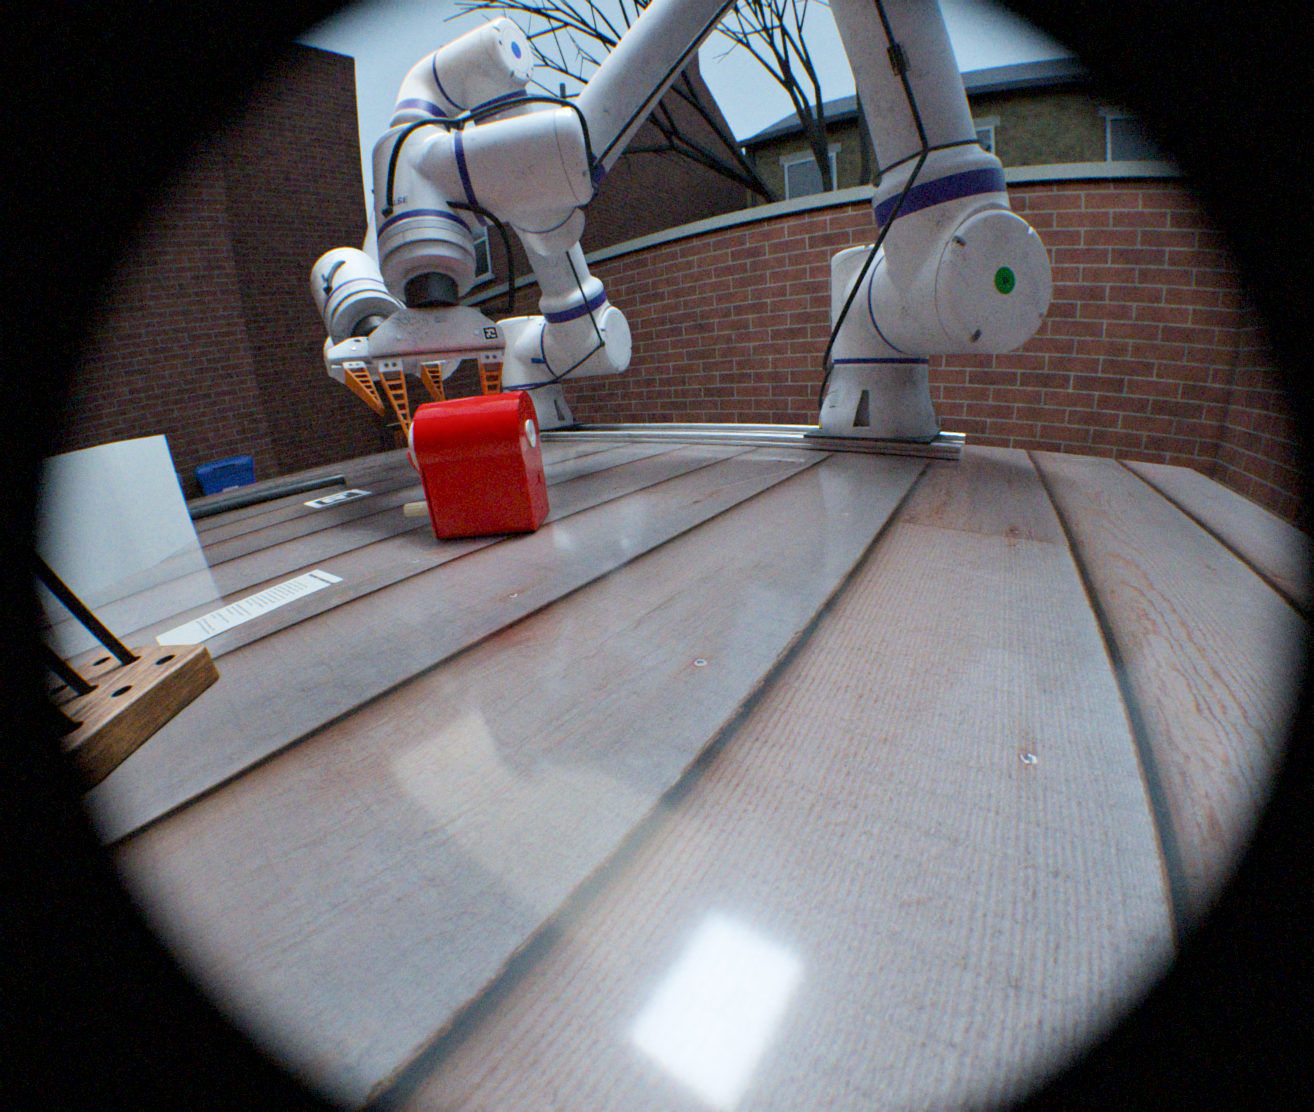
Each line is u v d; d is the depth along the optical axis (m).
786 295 2.266
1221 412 1.347
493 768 0.156
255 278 4.002
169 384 2.973
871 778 0.141
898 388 0.653
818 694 0.184
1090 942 0.081
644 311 2.783
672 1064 0.074
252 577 0.361
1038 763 0.135
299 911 0.101
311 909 0.102
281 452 4.652
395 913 0.104
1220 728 0.129
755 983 0.088
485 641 0.241
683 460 0.716
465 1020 0.081
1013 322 0.445
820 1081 0.068
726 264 2.381
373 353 0.389
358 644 0.243
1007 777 0.133
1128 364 1.514
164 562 0.436
